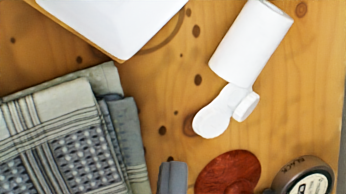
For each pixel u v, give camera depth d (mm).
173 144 612
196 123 605
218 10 562
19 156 501
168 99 581
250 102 608
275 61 632
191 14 548
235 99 626
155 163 611
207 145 638
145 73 552
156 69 556
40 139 502
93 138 529
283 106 672
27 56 485
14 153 496
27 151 502
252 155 673
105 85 518
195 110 606
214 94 609
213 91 606
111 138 545
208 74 592
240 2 571
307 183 723
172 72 568
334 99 713
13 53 478
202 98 603
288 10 608
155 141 597
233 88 609
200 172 651
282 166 722
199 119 602
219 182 652
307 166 712
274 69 637
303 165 714
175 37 551
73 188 551
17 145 493
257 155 688
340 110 729
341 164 821
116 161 557
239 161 660
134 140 561
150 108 574
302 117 698
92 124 520
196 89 593
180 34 552
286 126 691
